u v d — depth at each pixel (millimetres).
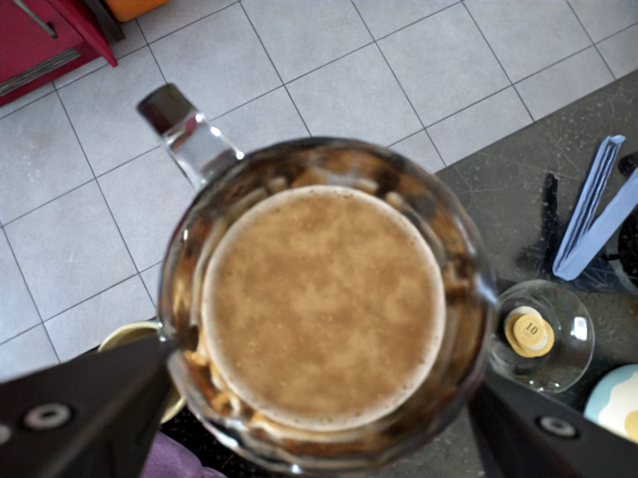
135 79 1208
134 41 1221
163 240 1159
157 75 1210
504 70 1221
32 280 1145
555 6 1243
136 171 1179
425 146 1193
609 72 1222
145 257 1154
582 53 1228
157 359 79
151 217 1166
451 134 1197
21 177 1175
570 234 245
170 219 1166
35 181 1174
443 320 106
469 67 1219
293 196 117
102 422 56
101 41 1139
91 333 1131
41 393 60
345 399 100
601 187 250
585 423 72
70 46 1048
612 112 259
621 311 246
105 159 1182
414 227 113
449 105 1206
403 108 1204
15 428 50
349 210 116
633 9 1245
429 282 110
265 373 102
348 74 1214
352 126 1197
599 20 1240
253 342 104
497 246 249
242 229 113
